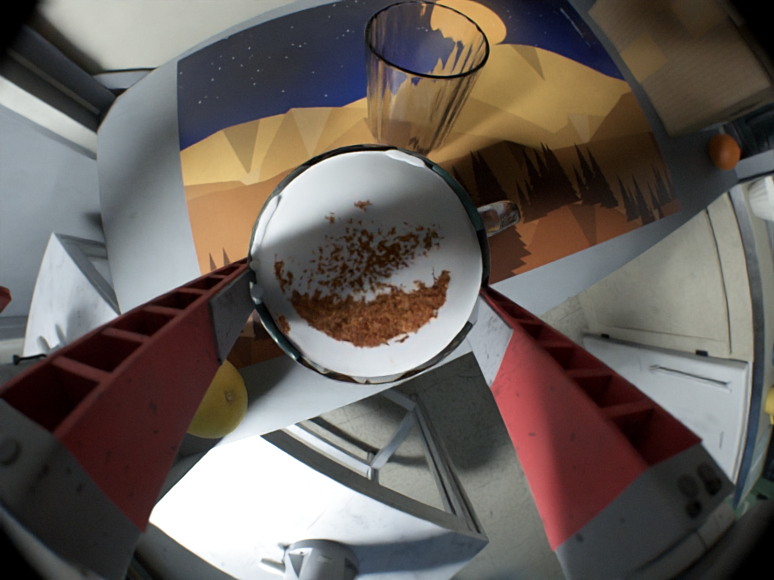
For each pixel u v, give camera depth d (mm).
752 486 318
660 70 189
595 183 223
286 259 82
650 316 746
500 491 1194
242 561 349
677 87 181
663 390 713
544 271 220
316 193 83
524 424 58
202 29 200
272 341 209
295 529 355
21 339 496
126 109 203
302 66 212
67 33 93
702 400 532
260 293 87
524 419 59
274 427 209
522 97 221
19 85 77
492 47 220
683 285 576
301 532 356
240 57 209
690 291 554
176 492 346
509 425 64
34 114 126
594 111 225
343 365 89
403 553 363
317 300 81
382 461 1027
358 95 214
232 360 207
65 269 338
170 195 206
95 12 98
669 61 170
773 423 274
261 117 210
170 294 61
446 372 1184
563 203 221
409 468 1174
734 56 87
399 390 1175
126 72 183
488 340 81
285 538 354
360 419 1166
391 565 362
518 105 220
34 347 329
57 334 335
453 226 86
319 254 81
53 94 124
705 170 237
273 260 84
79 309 340
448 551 366
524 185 219
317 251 81
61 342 315
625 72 231
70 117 155
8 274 337
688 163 234
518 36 222
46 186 278
